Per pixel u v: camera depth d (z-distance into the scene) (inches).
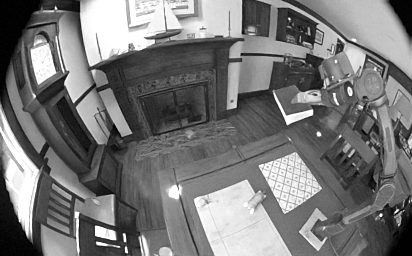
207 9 43.24
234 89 78.10
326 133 74.48
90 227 11.09
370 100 5.16
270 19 69.69
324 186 20.21
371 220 19.94
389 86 55.17
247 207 18.82
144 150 67.44
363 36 47.20
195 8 40.58
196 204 20.18
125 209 41.35
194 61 57.69
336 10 38.11
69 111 28.08
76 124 32.26
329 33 89.19
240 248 14.25
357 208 7.39
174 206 19.89
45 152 16.04
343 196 17.02
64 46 22.36
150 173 56.66
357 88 5.93
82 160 29.26
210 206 20.06
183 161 62.59
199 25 47.65
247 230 16.50
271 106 100.78
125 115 59.80
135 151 66.68
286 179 23.05
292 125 81.99
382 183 4.13
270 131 77.88
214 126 82.22
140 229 36.00
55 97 18.17
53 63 14.99
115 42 37.67
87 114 47.30
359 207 7.11
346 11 29.65
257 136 74.87
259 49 84.88
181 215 18.70
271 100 108.69
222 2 42.34
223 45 55.32
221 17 47.71
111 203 27.86
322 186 20.33
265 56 90.46
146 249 19.93
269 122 84.76
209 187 22.92
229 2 43.00
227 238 15.70
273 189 21.76
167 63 53.49
